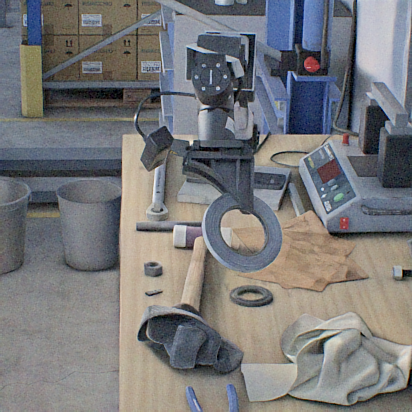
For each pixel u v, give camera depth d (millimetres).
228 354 1600
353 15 2572
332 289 1862
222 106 1670
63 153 4842
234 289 1839
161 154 1648
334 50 3370
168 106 3531
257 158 2467
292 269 1927
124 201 2212
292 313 1778
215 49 1691
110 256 3952
